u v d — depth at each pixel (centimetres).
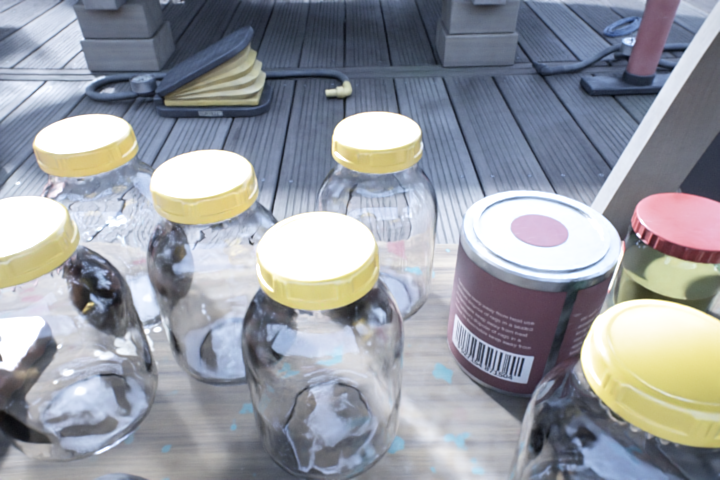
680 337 25.1
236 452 40.1
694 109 53.0
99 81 163.6
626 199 59.0
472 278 39.9
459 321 43.5
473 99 155.0
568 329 39.0
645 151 55.6
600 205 60.6
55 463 39.8
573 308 37.7
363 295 29.9
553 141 134.7
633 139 57.0
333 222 32.5
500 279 37.7
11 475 39.2
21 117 148.4
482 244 39.0
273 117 147.7
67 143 40.5
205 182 36.2
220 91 144.9
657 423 22.9
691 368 23.7
